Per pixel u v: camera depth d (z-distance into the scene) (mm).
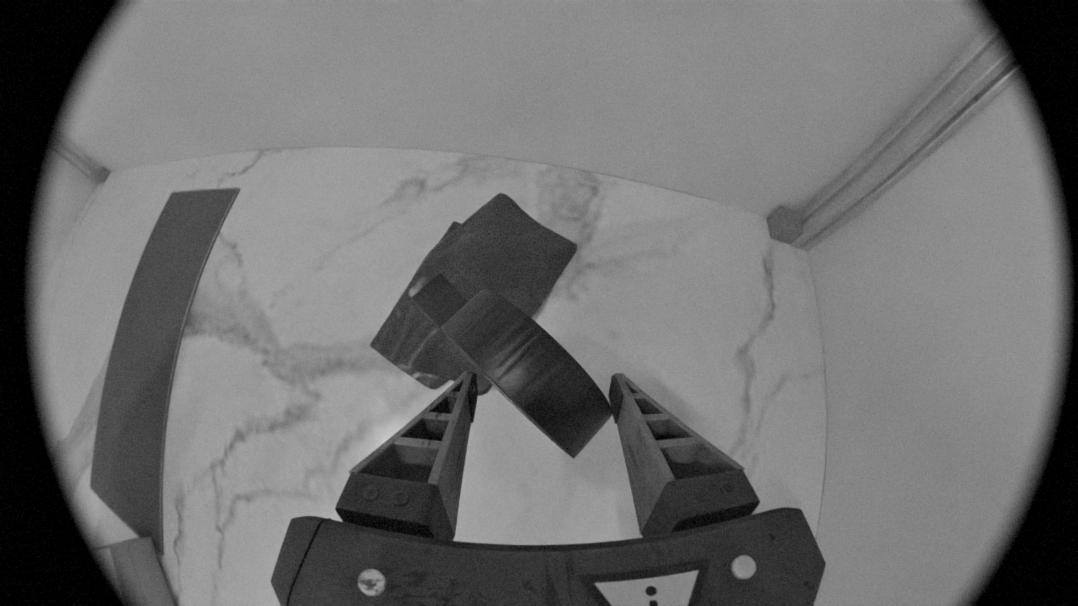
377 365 288
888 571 133
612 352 318
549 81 281
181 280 278
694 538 53
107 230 276
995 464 77
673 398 307
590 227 366
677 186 395
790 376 328
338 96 296
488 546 53
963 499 94
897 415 205
